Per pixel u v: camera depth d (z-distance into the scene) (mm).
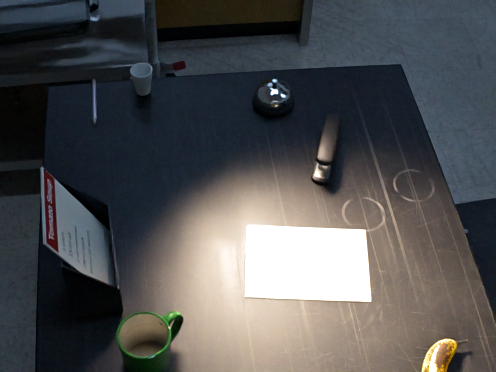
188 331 1202
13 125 2233
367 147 1467
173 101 1528
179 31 2760
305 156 1446
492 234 1713
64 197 1184
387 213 1367
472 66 2770
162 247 1303
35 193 2314
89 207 1263
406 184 1412
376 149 1465
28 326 2021
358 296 1251
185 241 1312
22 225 2235
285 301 1244
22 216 2256
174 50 2756
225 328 1208
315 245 1314
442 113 2601
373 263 1297
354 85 1578
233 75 1583
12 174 2359
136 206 1357
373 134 1490
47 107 1508
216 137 1469
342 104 1540
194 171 1413
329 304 1243
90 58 1940
